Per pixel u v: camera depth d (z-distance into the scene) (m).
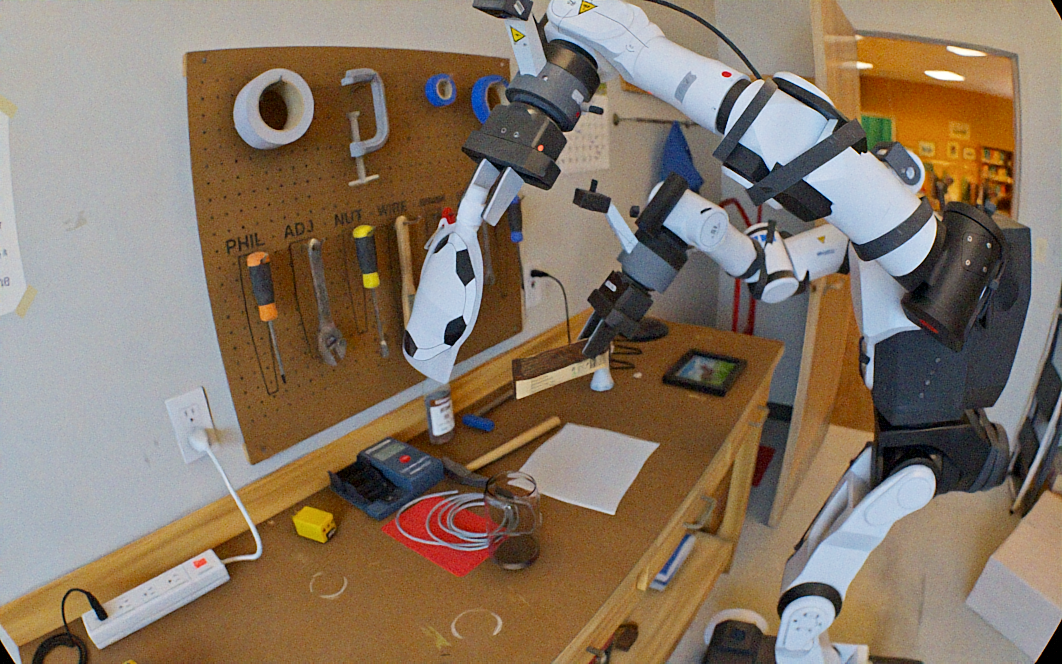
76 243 0.539
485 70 1.100
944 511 1.772
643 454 0.994
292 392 0.860
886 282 0.611
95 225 0.559
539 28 0.593
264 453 0.824
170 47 0.587
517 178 0.576
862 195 0.435
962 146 7.137
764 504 2.095
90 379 0.580
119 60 0.527
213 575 0.644
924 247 0.442
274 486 0.831
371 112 0.892
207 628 0.569
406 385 1.076
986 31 1.475
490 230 1.207
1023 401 1.803
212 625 0.576
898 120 7.840
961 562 1.461
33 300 0.493
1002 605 1.084
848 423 2.616
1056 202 1.489
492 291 1.247
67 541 0.539
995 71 4.663
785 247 0.933
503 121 0.570
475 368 1.241
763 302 2.641
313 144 0.812
